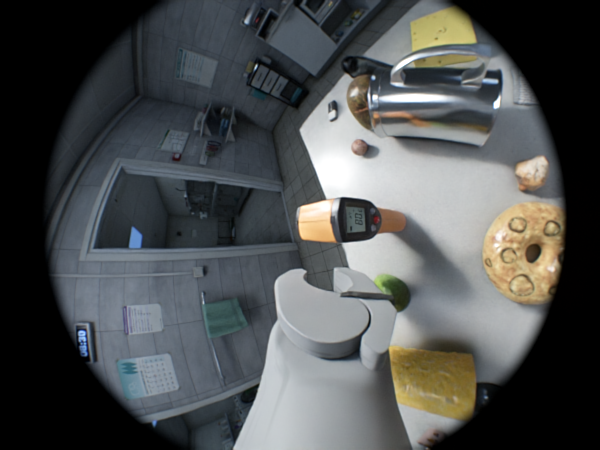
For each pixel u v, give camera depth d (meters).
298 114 1.805
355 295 0.072
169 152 1.120
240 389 0.646
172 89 1.168
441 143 0.137
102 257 0.474
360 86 0.151
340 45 1.048
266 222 2.454
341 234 0.115
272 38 0.865
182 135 1.277
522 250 0.052
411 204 0.179
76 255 0.336
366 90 0.149
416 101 0.098
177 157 1.127
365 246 0.239
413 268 0.171
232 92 1.603
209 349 0.712
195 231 4.395
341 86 0.275
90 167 0.509
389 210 0.152
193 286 0.872
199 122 1.312
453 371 0.067
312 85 1.564
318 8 0.696
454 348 0.099
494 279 0.073
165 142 1.104
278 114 2.223
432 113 0.095
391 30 0.146
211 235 4.737
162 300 0.678
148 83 0.916
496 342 0.060
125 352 0.347
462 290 0.112
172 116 1.263
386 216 0.141
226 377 0.658
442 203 0.143
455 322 0.109
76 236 0.362
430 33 0.084
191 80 1.188
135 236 1.673
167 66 0.878
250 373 0.769
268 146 2.251
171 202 3.411
